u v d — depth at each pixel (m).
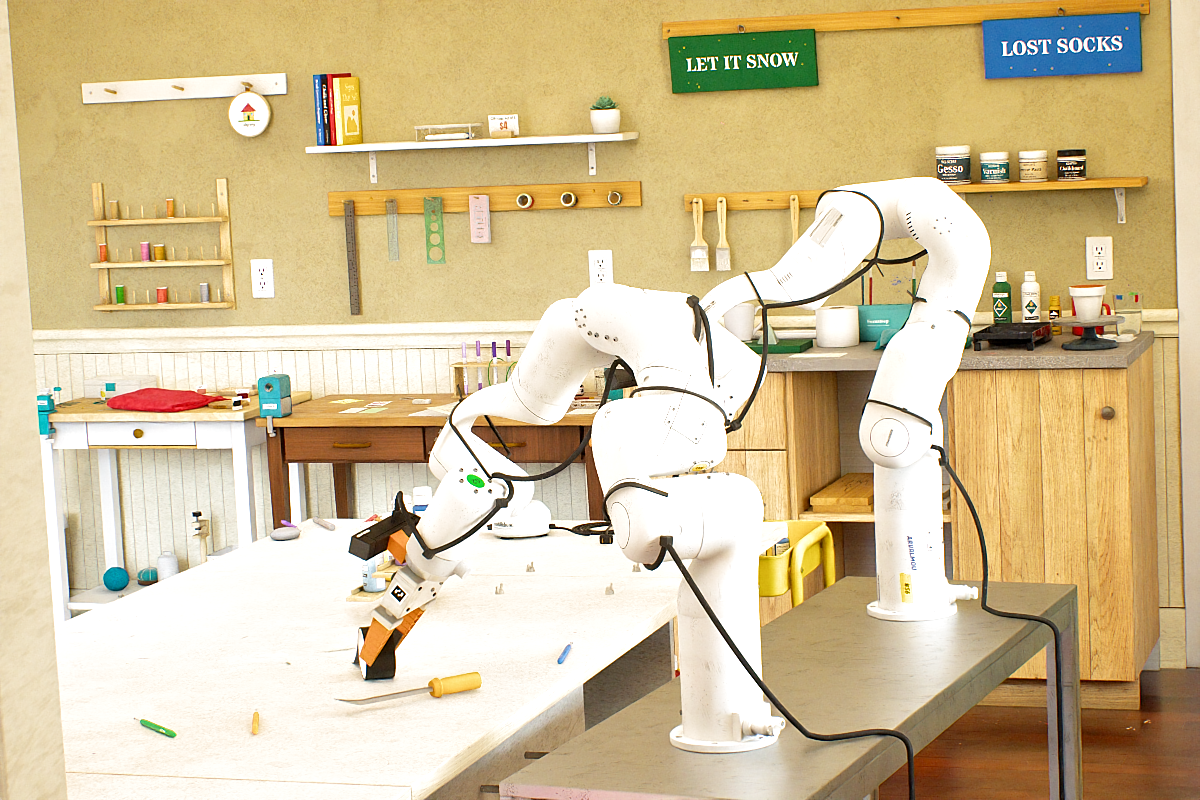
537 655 3.668
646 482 3.043
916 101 7.127
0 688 0.788
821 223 3.663
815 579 7.003
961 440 6.650
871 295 7.161
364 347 7.720
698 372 3.146
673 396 3.118
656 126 7.363
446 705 3.405
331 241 7.717
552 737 3.556
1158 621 7.052
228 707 3.454
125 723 3.395
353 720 3.350
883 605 3.767
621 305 3.179
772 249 7.306
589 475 7.028
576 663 3.607
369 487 7.783
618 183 7.400
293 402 7.665
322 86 7.504
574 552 4.432
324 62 7.650
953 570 6.720
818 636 3.662
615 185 7.403
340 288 7.728
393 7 7.561
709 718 3.084
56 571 7.667
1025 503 6.620
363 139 7.644
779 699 3.314
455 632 3.846
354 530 4.756
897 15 7.094
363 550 3.447
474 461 3.461
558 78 7.434
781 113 7.247
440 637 3.817
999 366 6.574
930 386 3.624
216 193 7.813
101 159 7.917
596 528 4.653
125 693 3.563
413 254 7.642
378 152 7.634
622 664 4.160
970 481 6.657
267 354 7.832
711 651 3.073
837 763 3.002
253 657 3.746
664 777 2.980
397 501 3.497
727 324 7.153
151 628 3.982
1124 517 6.547
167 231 7.879
